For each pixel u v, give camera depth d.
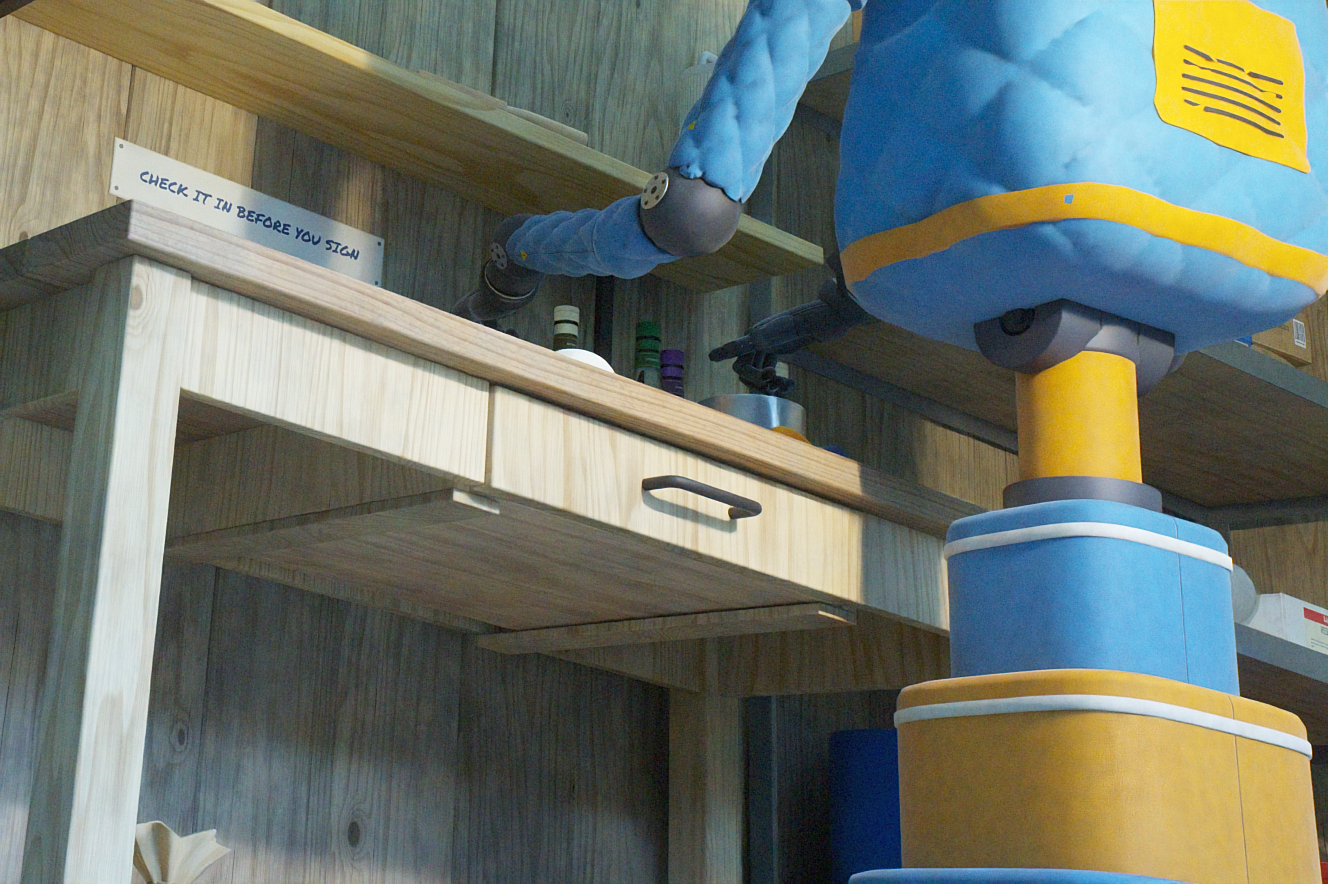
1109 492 2.039
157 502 1.771
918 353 3.207
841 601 2.276
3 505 2.294
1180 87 2.046
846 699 3.154
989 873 1.882
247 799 2.499
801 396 3.246
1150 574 1.979
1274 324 2.134
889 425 3.354
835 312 2.727
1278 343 3.323
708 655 2.871
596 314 3.018
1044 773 1.904
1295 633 3.065
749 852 2.968
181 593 2.505
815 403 3.262
